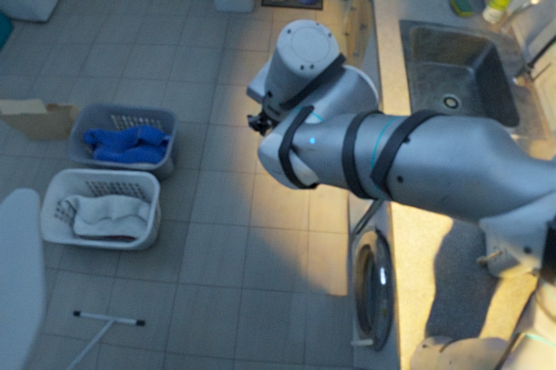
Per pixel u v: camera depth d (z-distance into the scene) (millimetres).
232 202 1992
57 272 1779
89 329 1659
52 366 1573
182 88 2352
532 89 1252
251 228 1926
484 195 290
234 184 2043
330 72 531
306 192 2035
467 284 923
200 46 2532
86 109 1929
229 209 1972
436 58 1496
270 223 1942
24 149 2107
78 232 1749
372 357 1320
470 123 317
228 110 2283
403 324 874
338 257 1868
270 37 2596
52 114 1902
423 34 1399
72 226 1858
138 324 1661
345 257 1869
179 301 1743
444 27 1377
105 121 2046
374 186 392
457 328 870
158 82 2370
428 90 1445
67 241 1585
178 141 2164
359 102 550
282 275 1816
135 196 1925
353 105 544
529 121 1179
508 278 930
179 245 1871
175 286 1776
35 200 1027
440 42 1424
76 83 2353
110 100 2292
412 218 1005
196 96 2326
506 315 885
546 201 249
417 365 809
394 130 365
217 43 2550
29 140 2138
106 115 2009
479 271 939
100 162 1777
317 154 454
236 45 2546
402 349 847
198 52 2505
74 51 2494
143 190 1868
